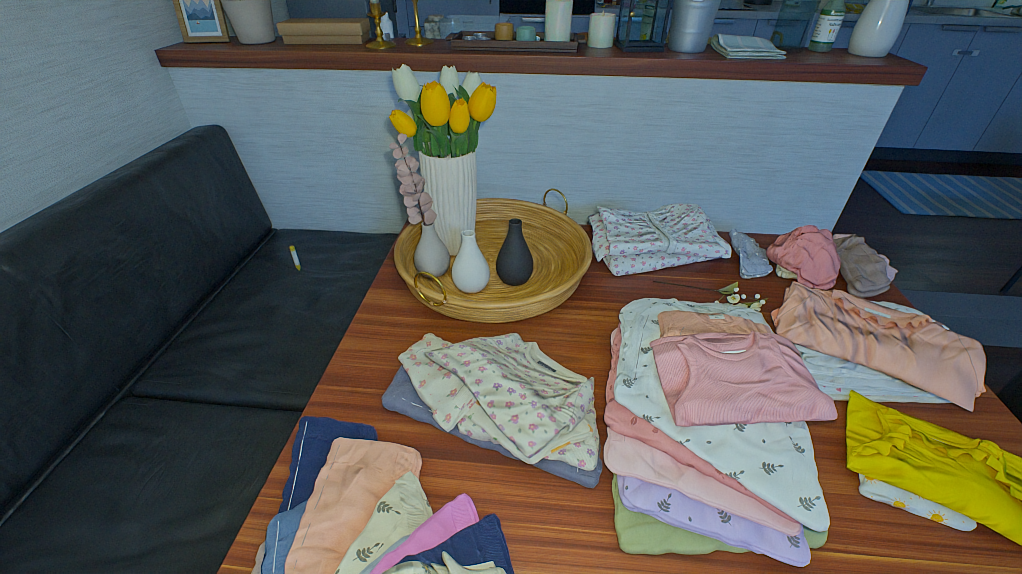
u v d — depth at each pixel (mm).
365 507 489
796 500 471
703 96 1221
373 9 1218
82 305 944
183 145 1236
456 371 589
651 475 520
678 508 497
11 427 816
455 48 1230
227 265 1359
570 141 1332
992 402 648
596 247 928
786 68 1143
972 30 2667
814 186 1343
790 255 856
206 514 795
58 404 894
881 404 646
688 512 497
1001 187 2903
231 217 1379
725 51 1180
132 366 1053
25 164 966
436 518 487
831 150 1274
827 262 830
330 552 447
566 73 1201
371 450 565
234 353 1100
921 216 2609
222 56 1257
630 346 633
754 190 1369
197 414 965
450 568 403
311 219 1588
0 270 810
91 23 1086
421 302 825
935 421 623
